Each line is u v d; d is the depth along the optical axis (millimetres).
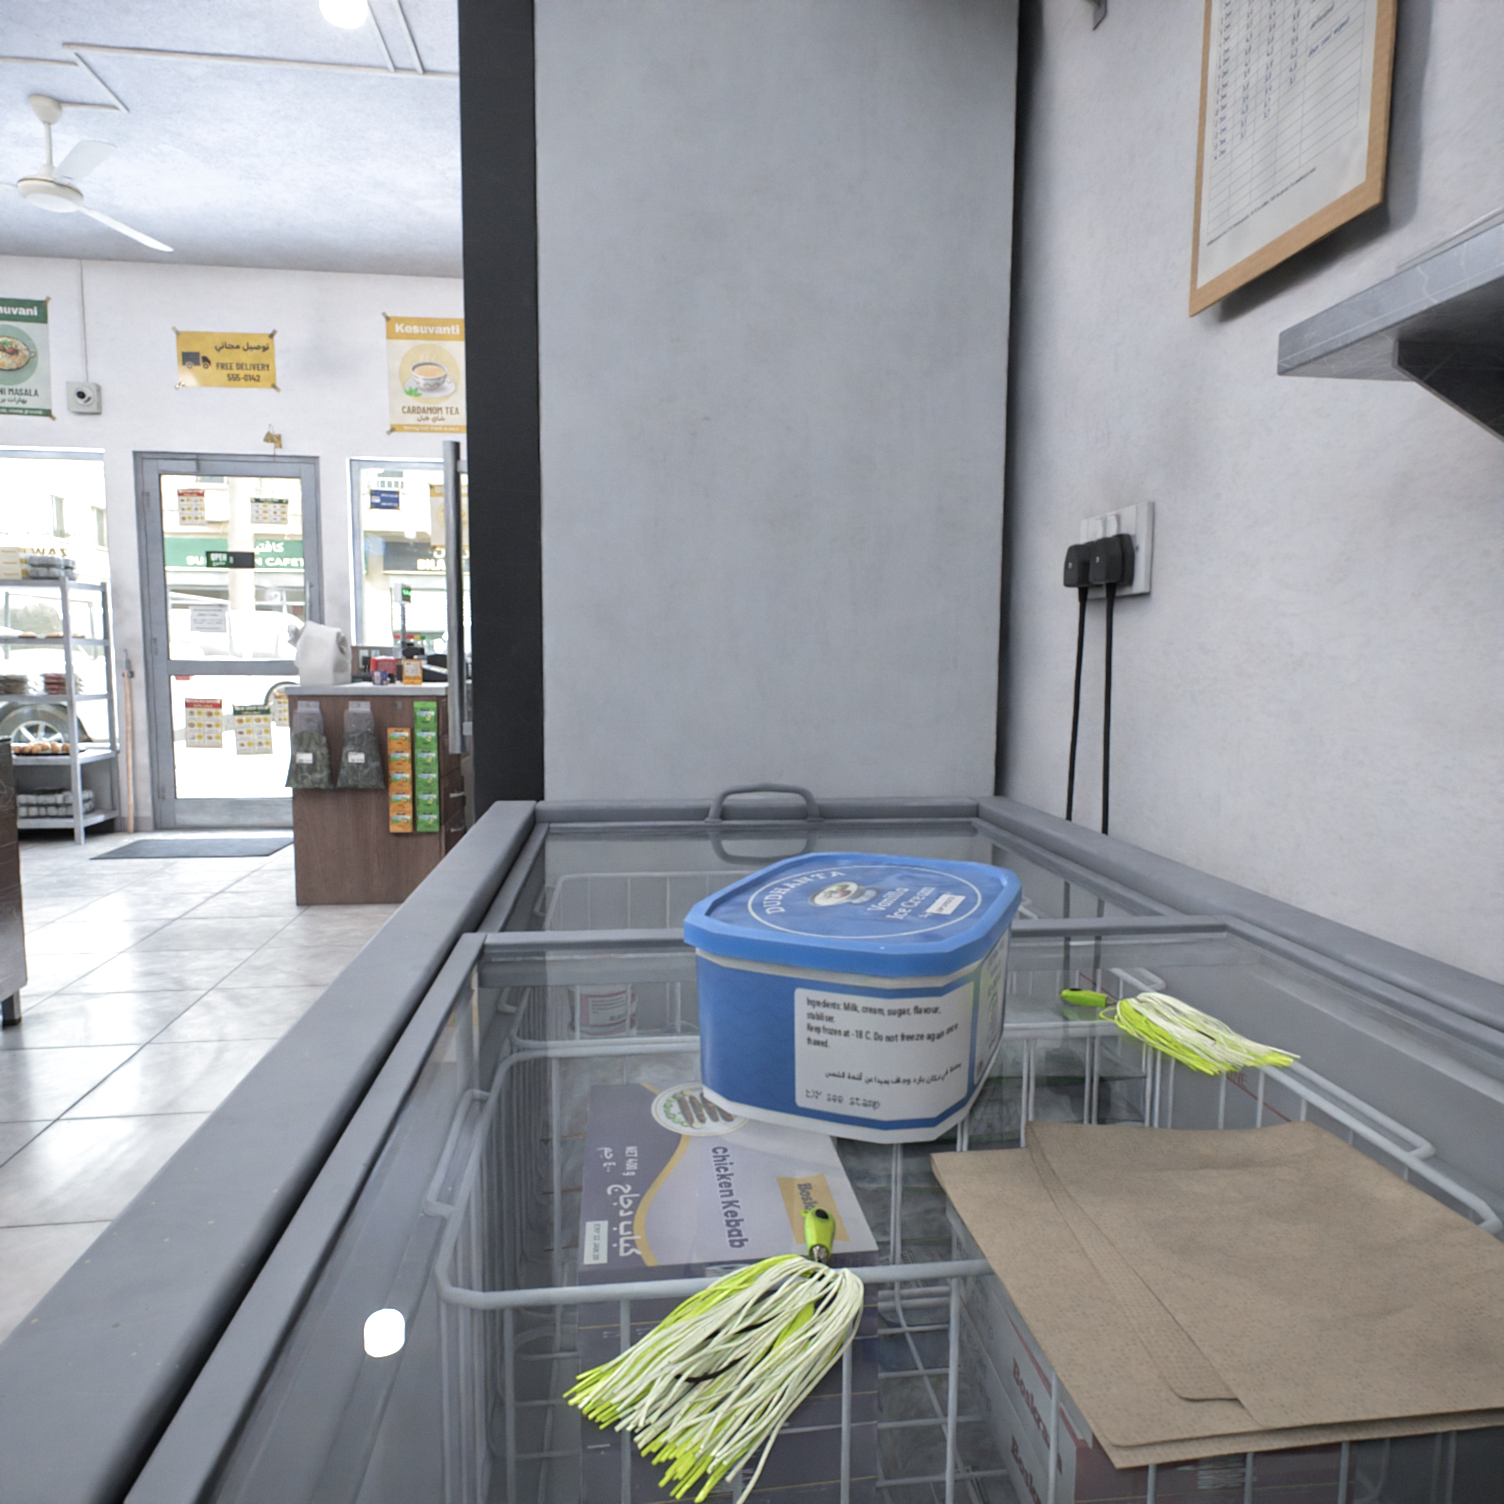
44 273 5569
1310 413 755
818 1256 301
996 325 1265
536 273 1195
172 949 3568
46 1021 2866
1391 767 677
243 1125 375
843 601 1277
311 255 5504
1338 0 691
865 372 1252
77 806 5445
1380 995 552
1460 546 620
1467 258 453
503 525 1218
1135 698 1019
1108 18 1069
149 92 3912
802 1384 253
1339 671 726
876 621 1284
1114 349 1059
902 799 1250
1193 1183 346
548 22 1168
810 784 1295
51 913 4045
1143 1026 490
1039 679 1257
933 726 1307
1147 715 995
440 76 3765
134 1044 2703
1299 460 768
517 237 1187
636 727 1261
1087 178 1120
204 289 5673
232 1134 368
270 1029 2818
